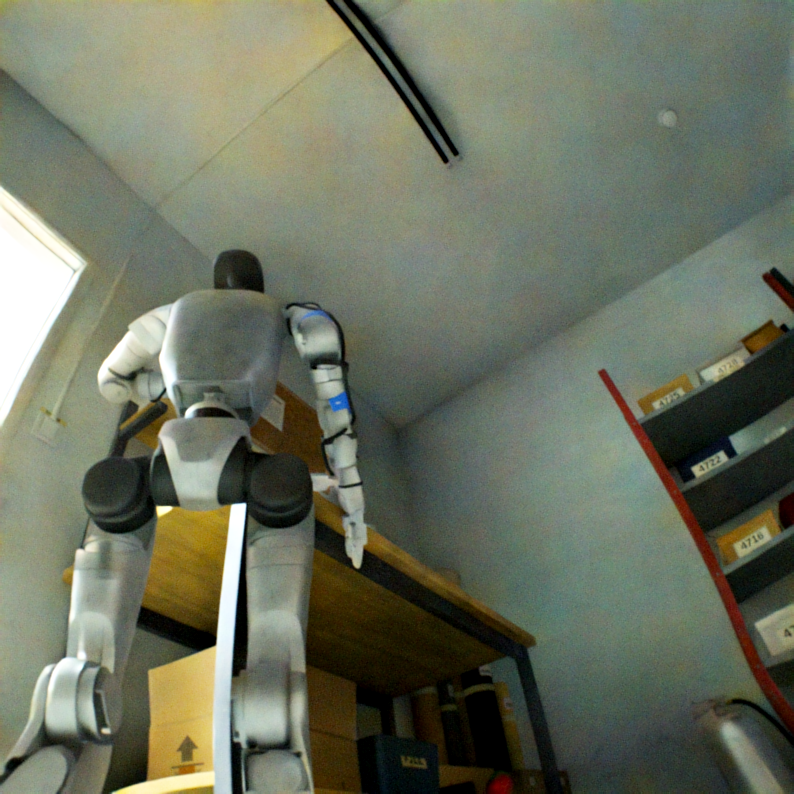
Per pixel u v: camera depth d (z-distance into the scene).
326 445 0.913
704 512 2.055
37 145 1.928
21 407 1.378
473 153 2.536
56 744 0.488
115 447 1.577
